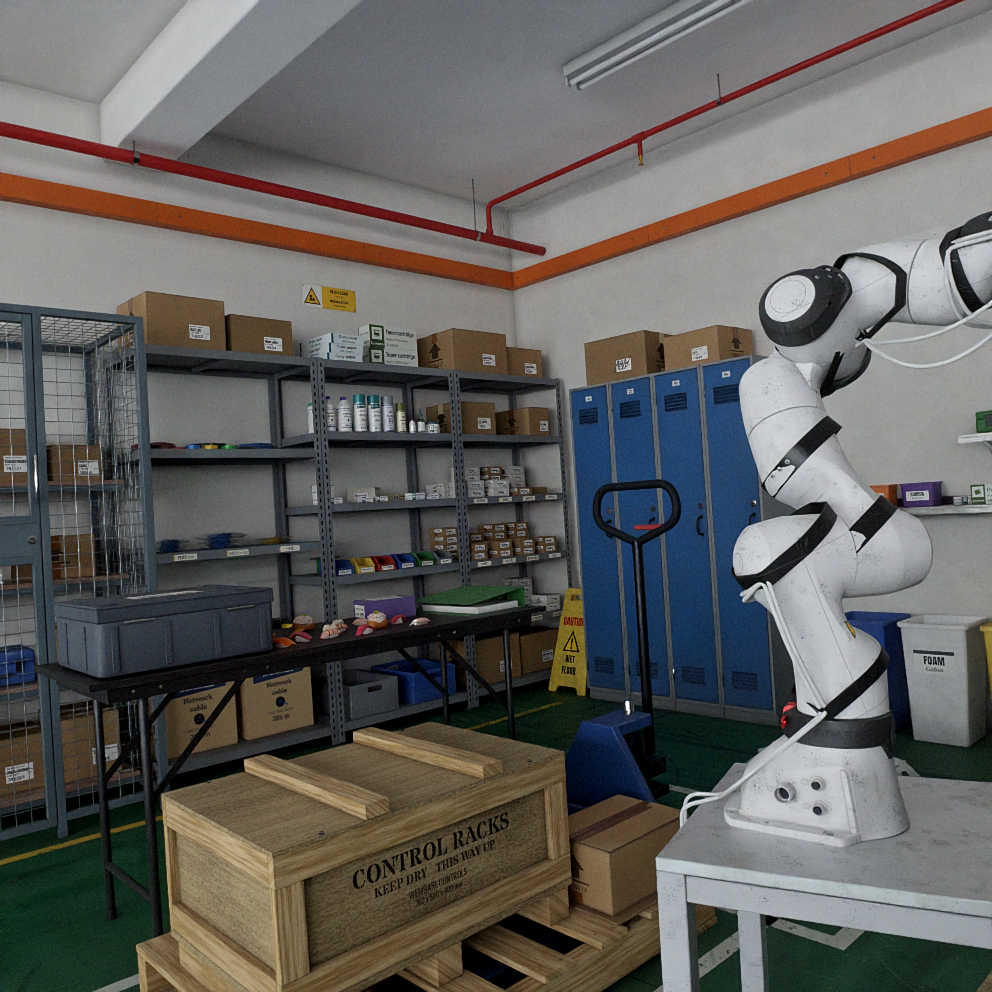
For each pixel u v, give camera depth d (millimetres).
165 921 2401
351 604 4857
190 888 1850
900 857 938
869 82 4064
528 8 3490
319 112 4284
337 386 4880
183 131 3792
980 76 3701
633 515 4639
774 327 1117
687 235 4857
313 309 4800
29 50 3528
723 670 4252
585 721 2599
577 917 2029
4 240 3725
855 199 4138
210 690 3911
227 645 2314
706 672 4325
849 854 956
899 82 3961
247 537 4445
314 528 4722
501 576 5668
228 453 3927
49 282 3846
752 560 1024
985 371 3736
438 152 4863
